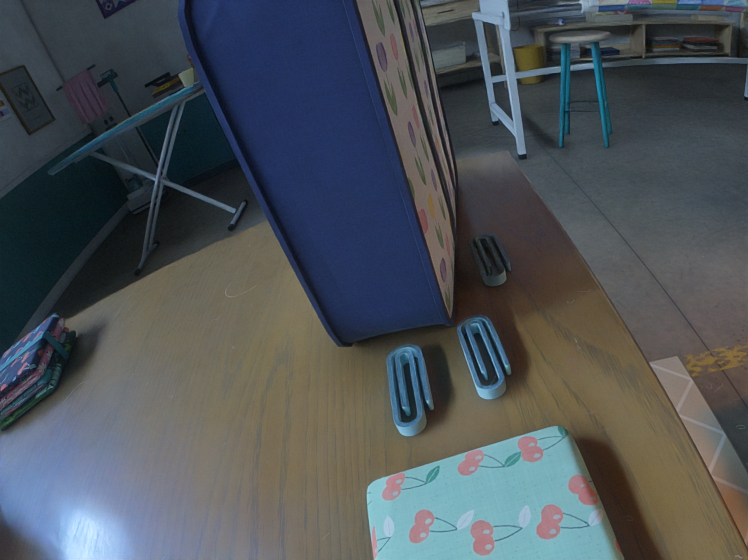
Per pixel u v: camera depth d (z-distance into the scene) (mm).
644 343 1343
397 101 190
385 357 305
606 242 1674
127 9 2185
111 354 390
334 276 249
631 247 1638
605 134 2190
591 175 2047
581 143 2326
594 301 309
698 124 2419
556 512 209
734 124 2406
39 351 364
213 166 3264
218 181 3218
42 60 2074
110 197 3268
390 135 183
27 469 316
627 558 208
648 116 2554
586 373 273
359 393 289
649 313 1415
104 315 453
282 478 260
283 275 398
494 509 214
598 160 2153
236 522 247
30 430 351
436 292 264
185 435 296
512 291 327
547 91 3147
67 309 2435
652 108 2661
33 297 2372
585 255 1636
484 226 388
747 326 1338
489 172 462
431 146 271
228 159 3265
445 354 298
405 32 205
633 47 3567
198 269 454
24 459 326
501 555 201
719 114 2536
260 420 290
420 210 228
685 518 215
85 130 2812
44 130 2297
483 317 300
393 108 185
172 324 392
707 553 204
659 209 1790
